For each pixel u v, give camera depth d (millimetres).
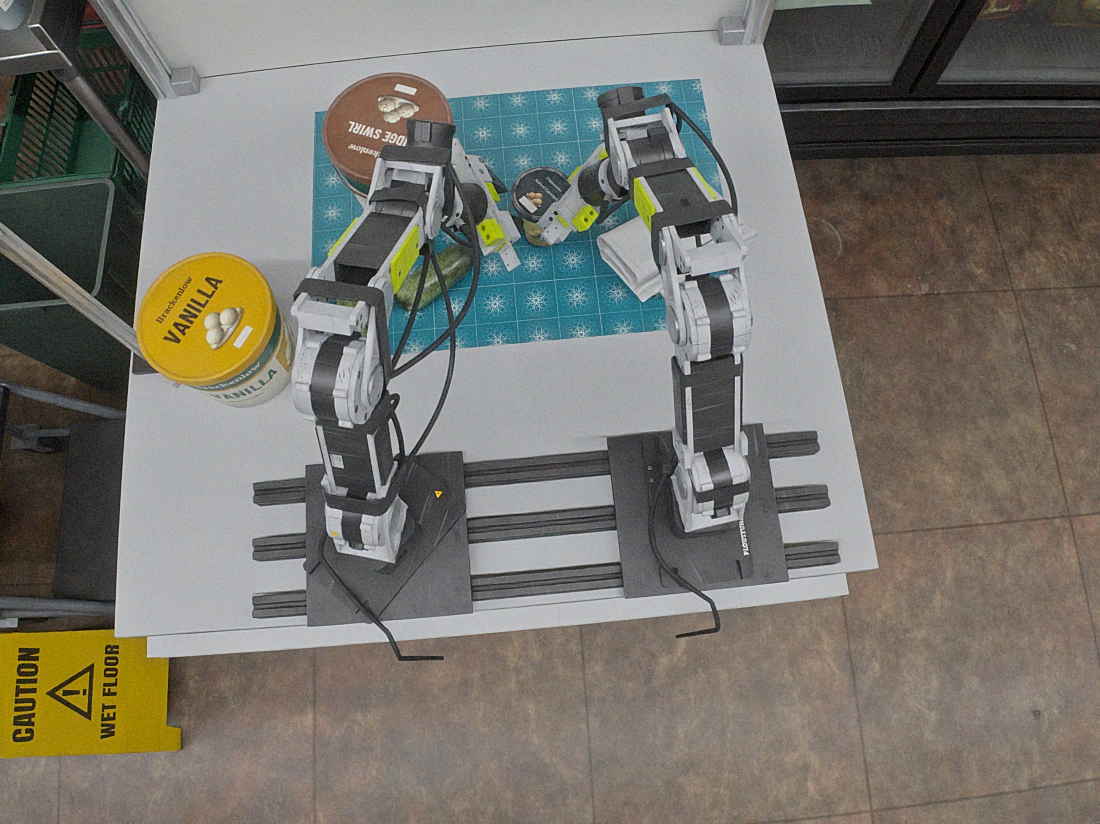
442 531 1096
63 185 1501
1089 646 1766
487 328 1237
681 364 876
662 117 970
